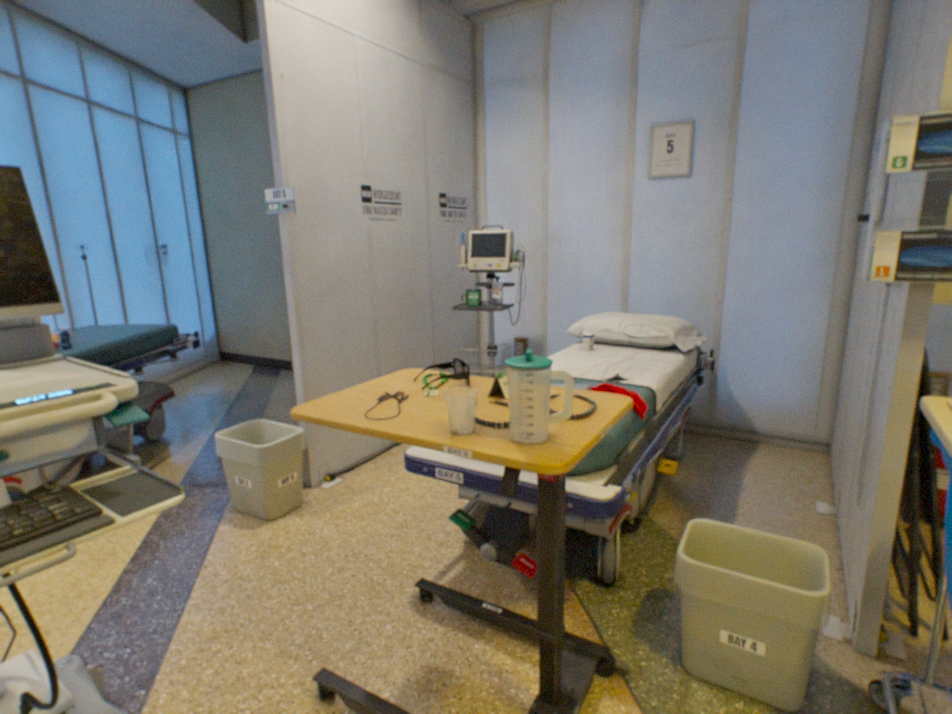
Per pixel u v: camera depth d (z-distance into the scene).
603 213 3.603
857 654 1.698
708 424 3.523
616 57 3.373
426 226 3.553
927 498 1.727
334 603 1.975
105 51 4.362
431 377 1.677
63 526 0.867
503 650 1.734
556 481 1.283
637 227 3.510
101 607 1.992
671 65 3.229
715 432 3.511
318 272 2.793
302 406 1.413
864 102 2.813
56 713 1.222
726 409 3.455
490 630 1.822
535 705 1.427
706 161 3.234
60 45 3.910
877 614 1.654
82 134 4.093
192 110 5.500
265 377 5.268
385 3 3.037
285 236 2.613
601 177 3.564
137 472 1.073
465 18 3.712
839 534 2.352
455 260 3.893
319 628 1.851
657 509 2.593
